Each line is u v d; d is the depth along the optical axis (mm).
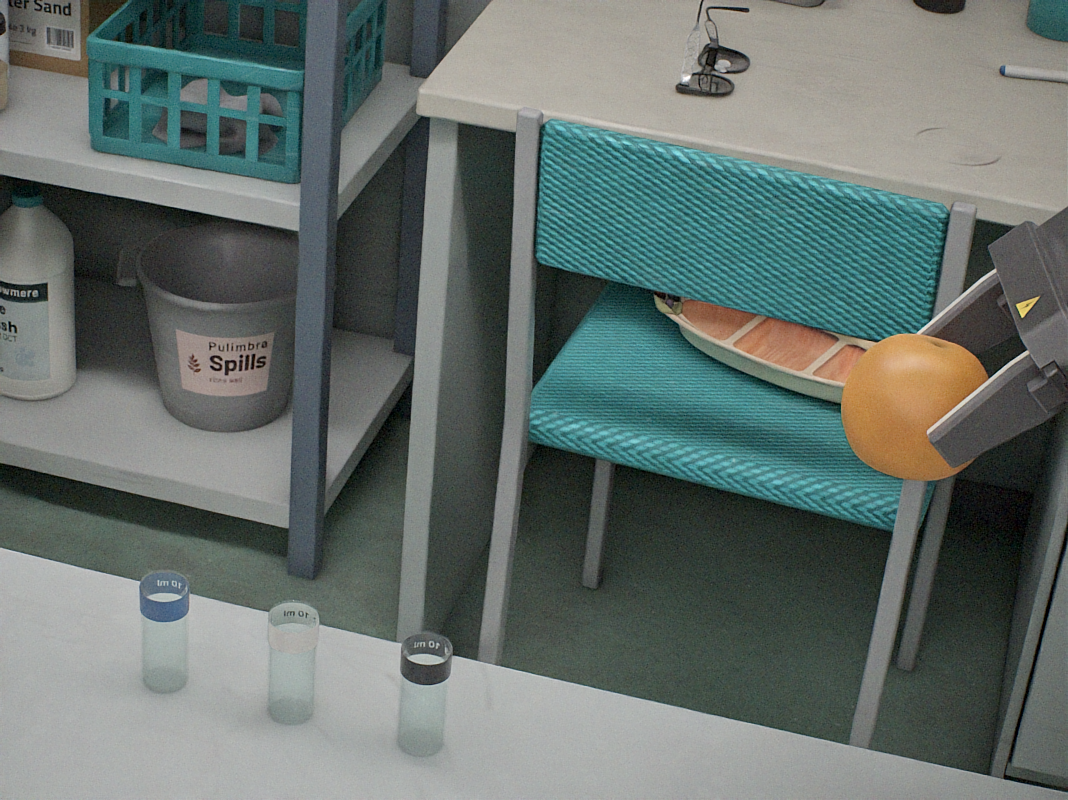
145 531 2855
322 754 1149
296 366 2645
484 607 2371
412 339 3064
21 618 1228
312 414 2671
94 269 3212
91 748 1140
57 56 2804
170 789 1118
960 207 1950
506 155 2538
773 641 2745
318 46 2439
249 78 2526
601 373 2366
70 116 2708
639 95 2286
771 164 2193
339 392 2982
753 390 2357
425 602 2600
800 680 2682
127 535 2845
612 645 2718
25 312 2840
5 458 2840
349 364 3046
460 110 2260
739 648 2729
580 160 2059
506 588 2357
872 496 2203
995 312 1070
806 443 2274
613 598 2801
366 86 2786
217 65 2528
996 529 2990
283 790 1123
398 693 1196
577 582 2825
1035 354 983
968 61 2437
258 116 2550
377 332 3128
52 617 1231
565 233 2110
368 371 3034
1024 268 1026
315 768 1140
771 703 2641
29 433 2845
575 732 1178
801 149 2201
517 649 2699
